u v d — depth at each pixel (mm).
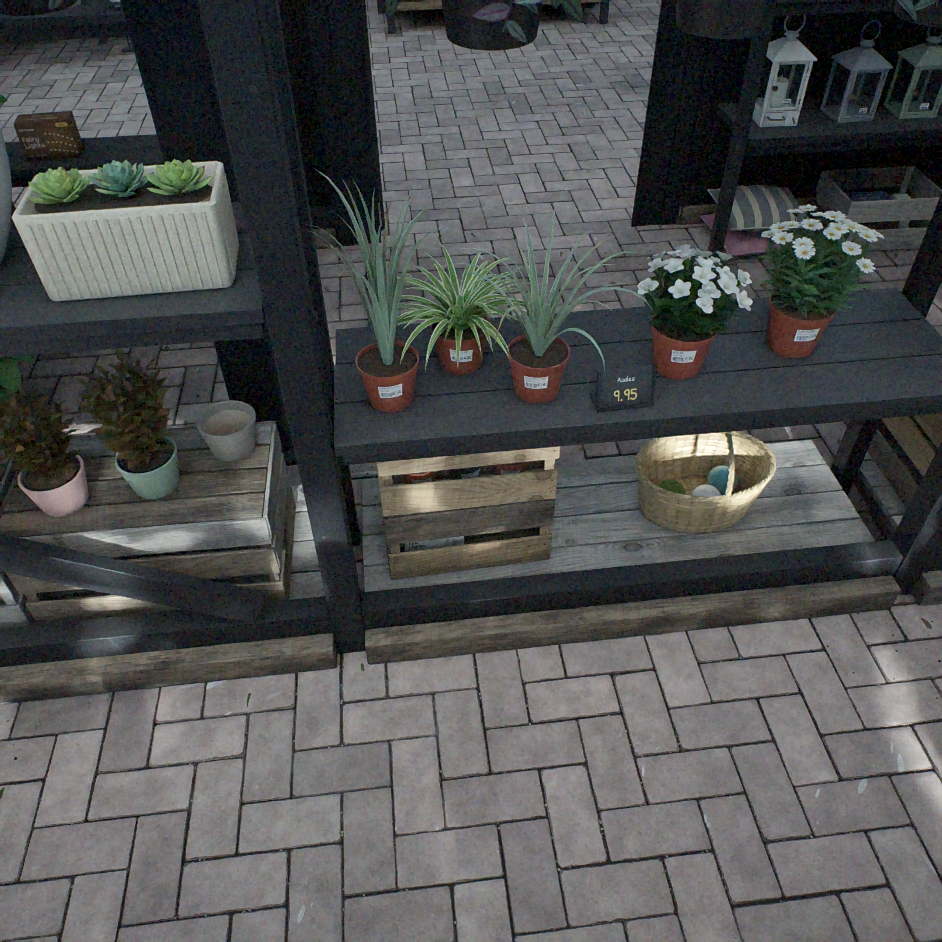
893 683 1901
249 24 1023
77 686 1865
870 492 2285
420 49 5262
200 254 1300
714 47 3071
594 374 1675
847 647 1972
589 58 5101
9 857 1634
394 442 1533
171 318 1299
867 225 3307
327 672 1934
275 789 1730
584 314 1835
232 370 2253
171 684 1903
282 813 1693
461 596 1905
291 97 1437
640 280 3195
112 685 1879
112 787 1737
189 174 1268
